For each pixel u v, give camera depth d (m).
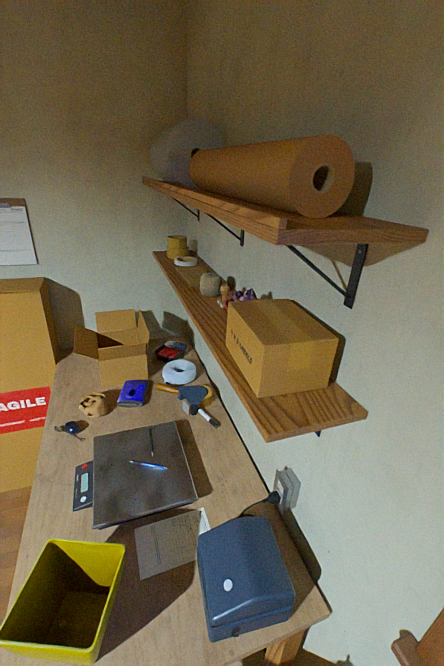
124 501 0.975
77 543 0.756
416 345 0.503
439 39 0.423
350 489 0.692
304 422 0.577
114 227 1.693
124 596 0.800
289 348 0.595
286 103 0.768
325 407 0.617
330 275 0.681
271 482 1.080
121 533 0.936
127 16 1.350
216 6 1.102
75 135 1.467
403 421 0.541
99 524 0.909
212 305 1.050
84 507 0.984
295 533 0.954
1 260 1.579
